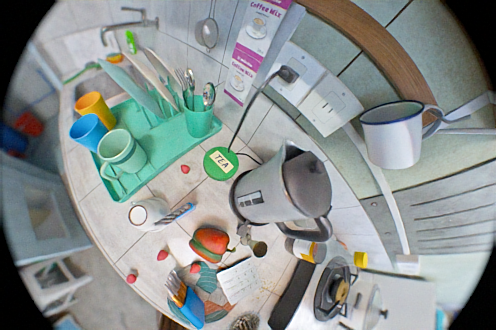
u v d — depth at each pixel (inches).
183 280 6.63
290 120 9.38
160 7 5.88
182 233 8.58
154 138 10.52
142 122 10.44
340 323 6.99
